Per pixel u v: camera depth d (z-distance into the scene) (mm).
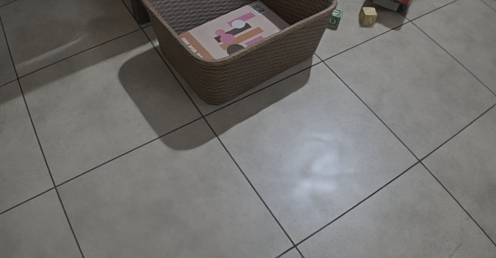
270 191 736
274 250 670
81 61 913
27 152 761
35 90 856
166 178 743
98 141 784
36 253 643
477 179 765
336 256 667
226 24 959
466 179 765
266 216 707
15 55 919
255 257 662
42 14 1013
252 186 741
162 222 692
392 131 829
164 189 730
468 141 821
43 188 717
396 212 719
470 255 670
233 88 809
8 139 776
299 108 854
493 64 972
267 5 1027
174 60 846
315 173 762
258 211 712
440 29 1041
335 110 855
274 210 714
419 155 795
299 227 697
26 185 718
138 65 910
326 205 723
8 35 962
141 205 709
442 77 932
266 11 995
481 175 771
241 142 798
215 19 969
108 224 684
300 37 816
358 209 721
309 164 774
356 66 937
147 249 661
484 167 783
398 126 837
